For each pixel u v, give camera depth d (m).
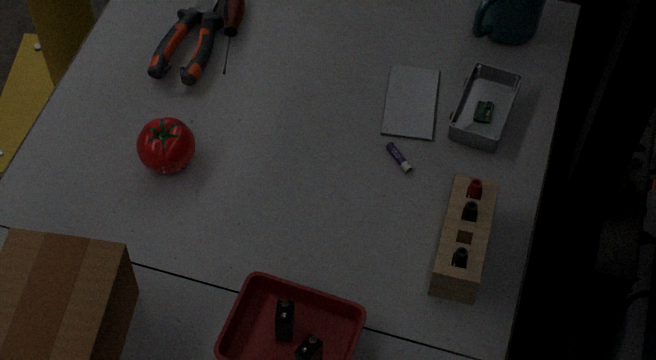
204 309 1.032
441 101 1.203
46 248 0.956
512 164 1.148
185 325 1.021
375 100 1.202
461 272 1.005
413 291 1.048
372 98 1.204
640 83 0.916
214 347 0.976
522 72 1.232
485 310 1.036
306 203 1.112
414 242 1.084
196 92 1.206
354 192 1.122
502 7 1.207
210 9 1.267
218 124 1.177
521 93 1.212
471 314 1.033
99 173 1.133
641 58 0.891
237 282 1.052
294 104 1.197
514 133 1.175
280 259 1.069
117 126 1.173
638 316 1.191
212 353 1.003
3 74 2.433
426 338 1.016
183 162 1.110
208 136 1.166
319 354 0.972
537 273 1.226
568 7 1.300
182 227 1.091
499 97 1.204
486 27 1.239
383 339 1.015
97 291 0.930
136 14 1.282
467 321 1.028
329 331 1.015
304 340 0.960
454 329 1.023
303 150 1.156
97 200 1.111
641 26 0.861
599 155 1.014
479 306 1.039
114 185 1.123
